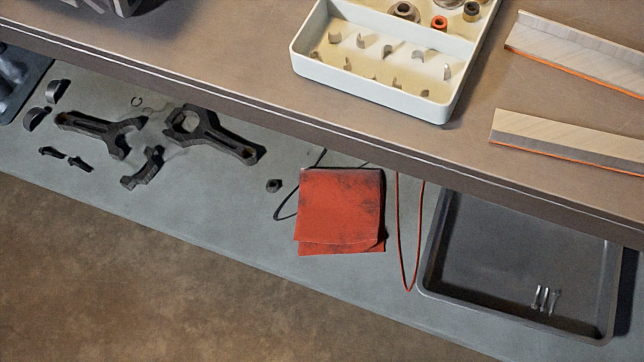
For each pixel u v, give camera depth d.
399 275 1.158
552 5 0.567
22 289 1.395
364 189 1.214
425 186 1.243
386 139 0.505
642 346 1.086
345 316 1.347
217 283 1.389
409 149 0.501
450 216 1.207
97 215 1.476
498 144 0.500
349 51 0.545
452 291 1.137
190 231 1.211
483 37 0.531
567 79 0.528
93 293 1.386
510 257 1.165
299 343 1.322
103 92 1.373
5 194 1.509
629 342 1.090
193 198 1.245
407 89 0.525
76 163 1.276
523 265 1.157
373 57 0.542
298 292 1.375
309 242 1.188
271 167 1.273
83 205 1.490
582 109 0.513
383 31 0.552
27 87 1.361
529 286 1.137
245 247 1.192
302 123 0.531
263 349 1.318
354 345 1.317
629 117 0.508
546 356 1.082
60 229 1.462
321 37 0.554
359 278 1.157
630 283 1.139
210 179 1.264
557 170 0.487
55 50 0.592
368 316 1.346
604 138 0.492
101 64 0.580
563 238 1.180
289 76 0.537
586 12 0.562
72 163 1.278
